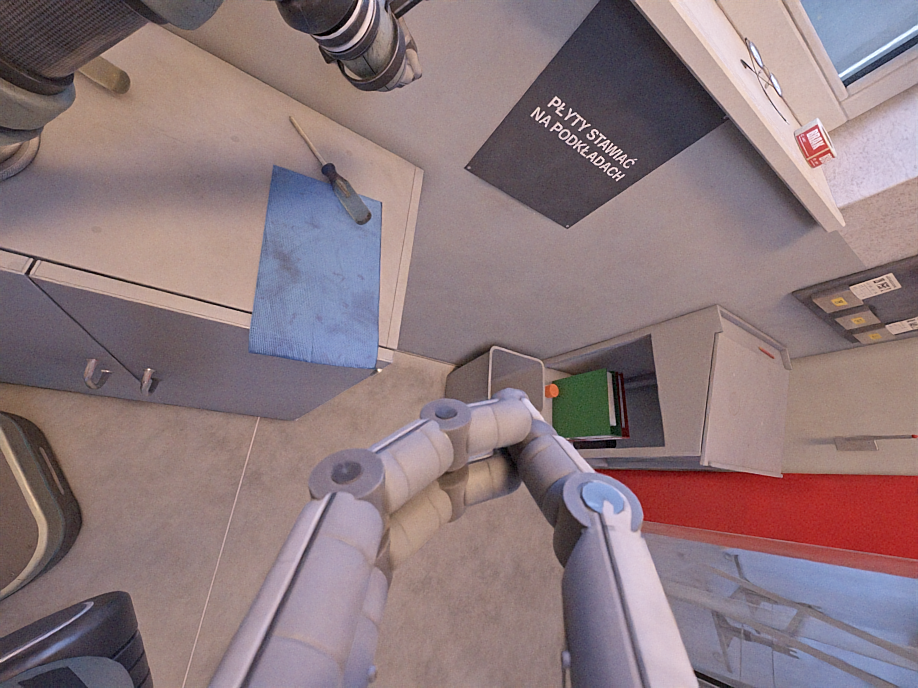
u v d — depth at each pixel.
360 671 0.072
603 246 0.877
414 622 1.424
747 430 1.153
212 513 1.178
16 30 0.212
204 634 1.091
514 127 0.597
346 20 0.266
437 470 0.098
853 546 1.201
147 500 1.103
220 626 1.115
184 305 0.423
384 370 1.648
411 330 1.472
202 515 1.163
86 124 0.416
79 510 0.996
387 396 1.621
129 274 0.399
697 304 1.109
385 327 0.555
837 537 1.236
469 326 1.392
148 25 0.484
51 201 0.380
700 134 0.586
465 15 0.459
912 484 1.131
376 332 0.541
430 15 0.462
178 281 0.423
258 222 0.493
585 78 0.518
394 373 1.671
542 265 0.971
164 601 1.064
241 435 1.280
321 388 0.762
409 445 0.094
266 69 0.540
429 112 0.585
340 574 0.064
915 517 1.110
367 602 0.081
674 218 0.771
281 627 0.054
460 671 1.469
